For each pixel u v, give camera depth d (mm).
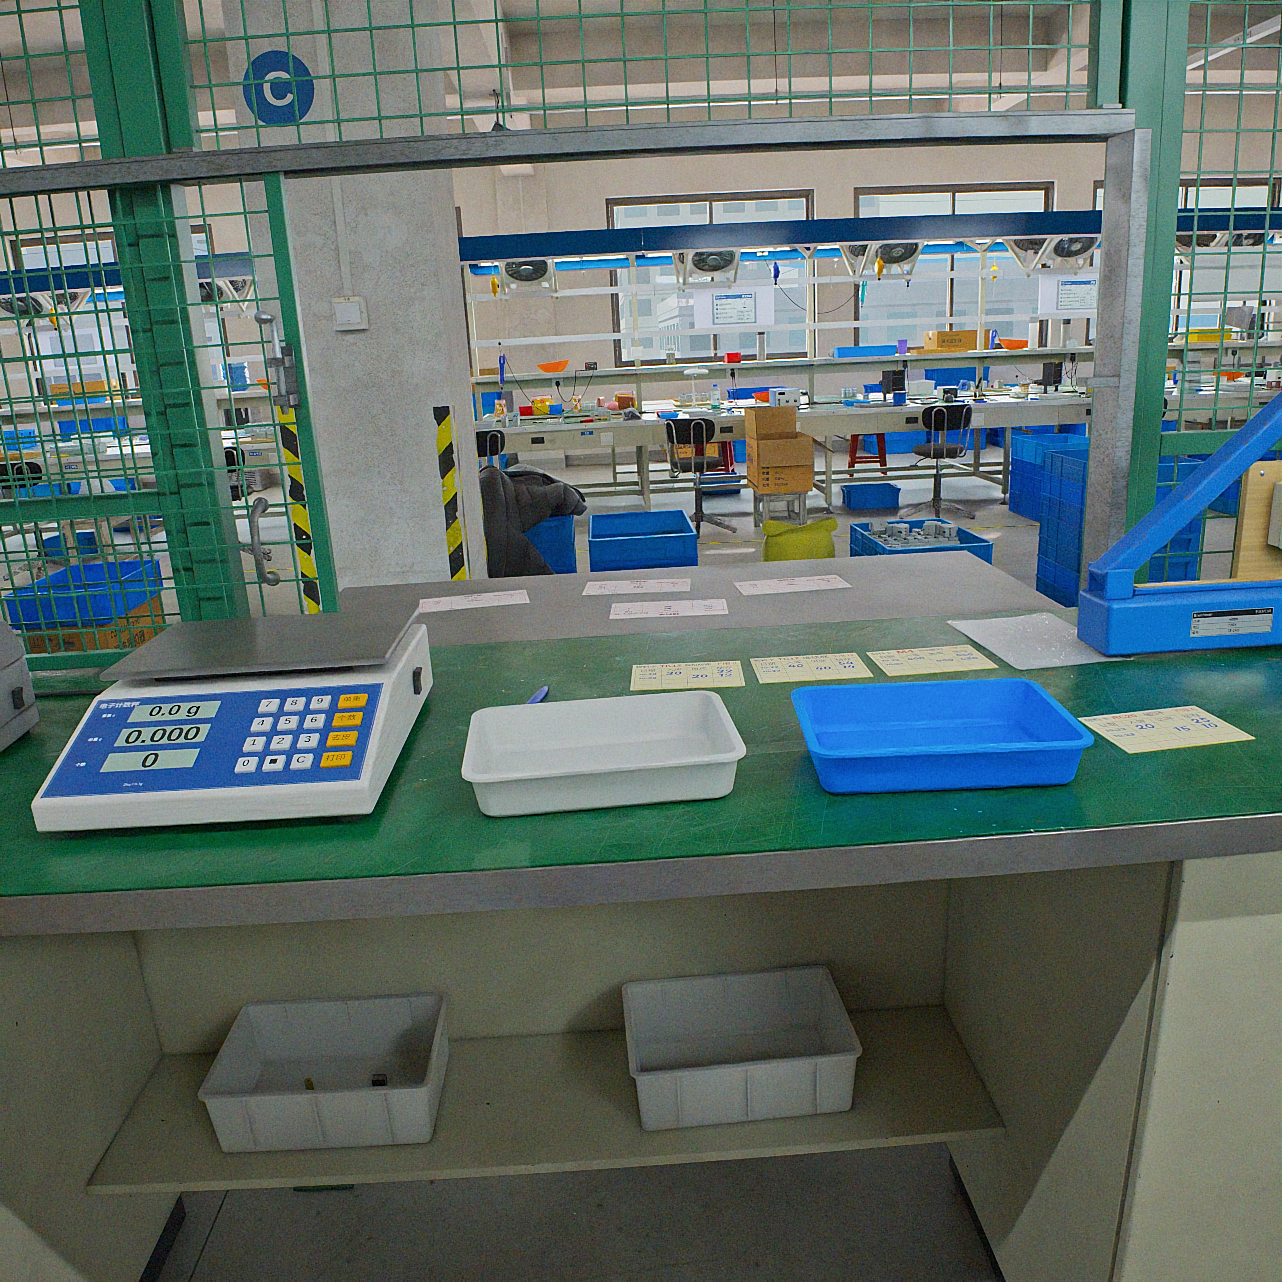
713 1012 1454
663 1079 1262
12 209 1203
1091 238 7059
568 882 770
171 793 834
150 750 880
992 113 1162
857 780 846
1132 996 920
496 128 6711
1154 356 1296
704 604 1489
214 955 1431
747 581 1614
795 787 877
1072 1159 1065
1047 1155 1132
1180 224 6820
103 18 1134
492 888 769
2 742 1037
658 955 1459
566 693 1145
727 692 1120
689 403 8253
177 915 765
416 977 1454
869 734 972
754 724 1023
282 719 904
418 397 2814
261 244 2679
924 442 10610
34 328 1245
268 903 765
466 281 7339
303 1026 1436
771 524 4329
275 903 765
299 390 1229
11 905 758
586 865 767
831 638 1295
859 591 1519
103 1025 1315
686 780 847
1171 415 7126
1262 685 1049
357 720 899
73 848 830
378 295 2730
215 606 1334
